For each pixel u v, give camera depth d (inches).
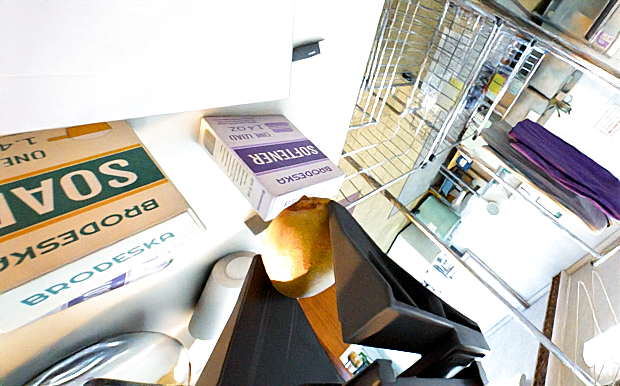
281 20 3.49
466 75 109.51
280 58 3.80
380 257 5.59
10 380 7.71
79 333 8.52
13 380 7.78
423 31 66.97
